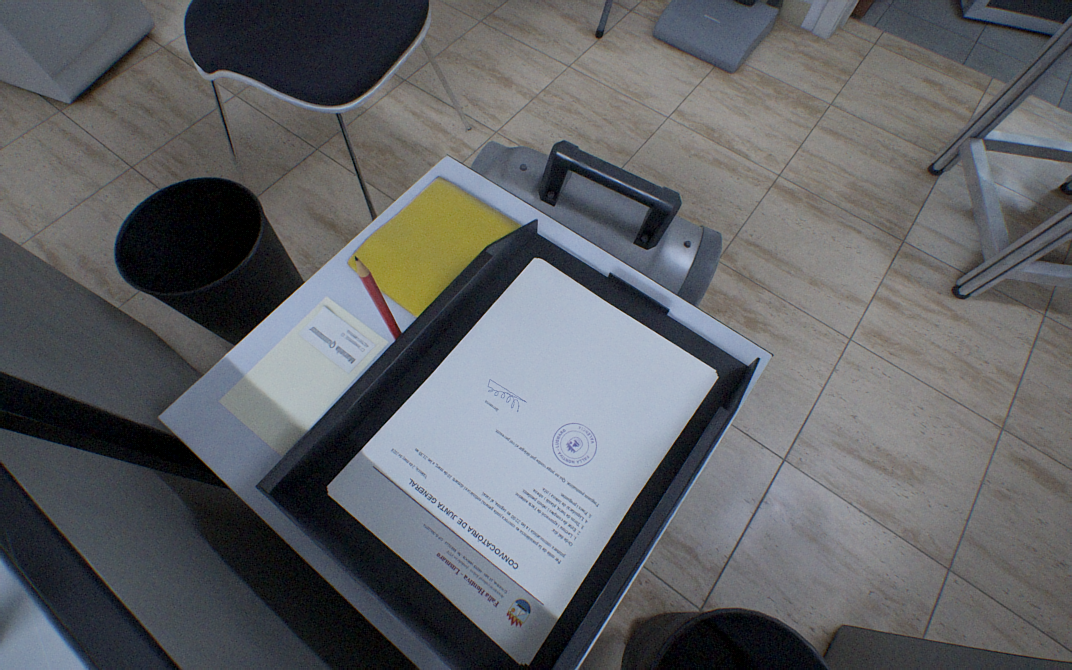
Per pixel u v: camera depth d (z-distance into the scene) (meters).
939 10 1.704
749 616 0.698
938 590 0.964
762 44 1.616
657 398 0.457
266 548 0.543
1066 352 1.178
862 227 1.319
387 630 0.386
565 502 0.419
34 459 0.351
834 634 0.932
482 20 1.645
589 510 0.416
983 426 1.101
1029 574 0.978
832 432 1.091
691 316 0.502
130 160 1.381
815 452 1.072
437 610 0.386
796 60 1.587
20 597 0.285
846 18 1.635
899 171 1.402
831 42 1.625
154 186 1.344
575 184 0.910
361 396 0.398
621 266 0.525
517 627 0.380
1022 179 1.397
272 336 0.486
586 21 1.650
